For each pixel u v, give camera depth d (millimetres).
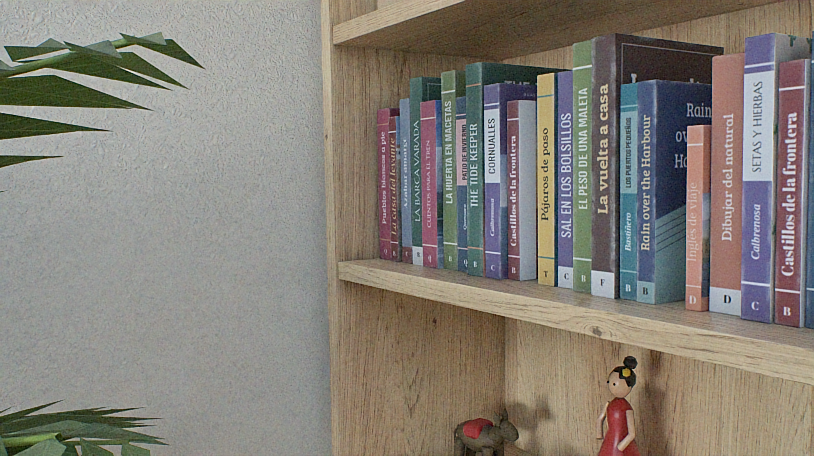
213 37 922
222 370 951
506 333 1086
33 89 461
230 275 950
